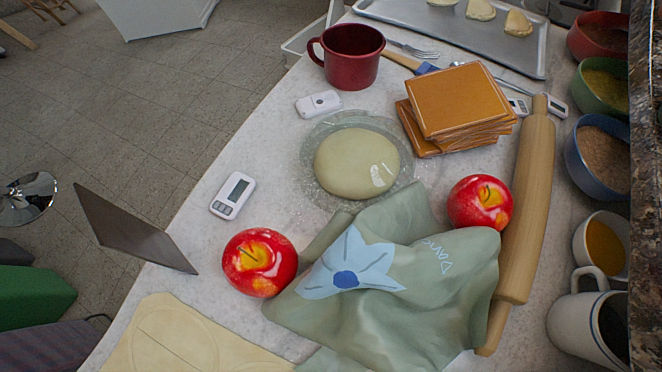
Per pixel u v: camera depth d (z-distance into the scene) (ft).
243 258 0.910
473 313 0.924
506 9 1.855
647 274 0.636
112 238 0.626
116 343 0.940
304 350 0.971
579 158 1.059
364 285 0.751
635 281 0.654
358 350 0.778
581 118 1.137
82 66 5.948
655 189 0.719
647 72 0.953
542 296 1.023
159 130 4.942
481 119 1.082
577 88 1.317
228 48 5.829
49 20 6.868
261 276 0.871
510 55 1.612
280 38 5.912
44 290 3.157
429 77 1.222
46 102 5.438
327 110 1.378
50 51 6.256
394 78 1.494
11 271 3.203
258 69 5.502
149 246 0.837
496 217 0.950
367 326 0.793
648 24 1.087
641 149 0.823
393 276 0.729
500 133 1.165
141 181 4.511
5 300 2.782
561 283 1.040
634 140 0.867
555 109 1.379
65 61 6.065
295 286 0.837
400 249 0.739
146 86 5.458
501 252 0.993
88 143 4.886
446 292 0.840
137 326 0.968
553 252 1.100
